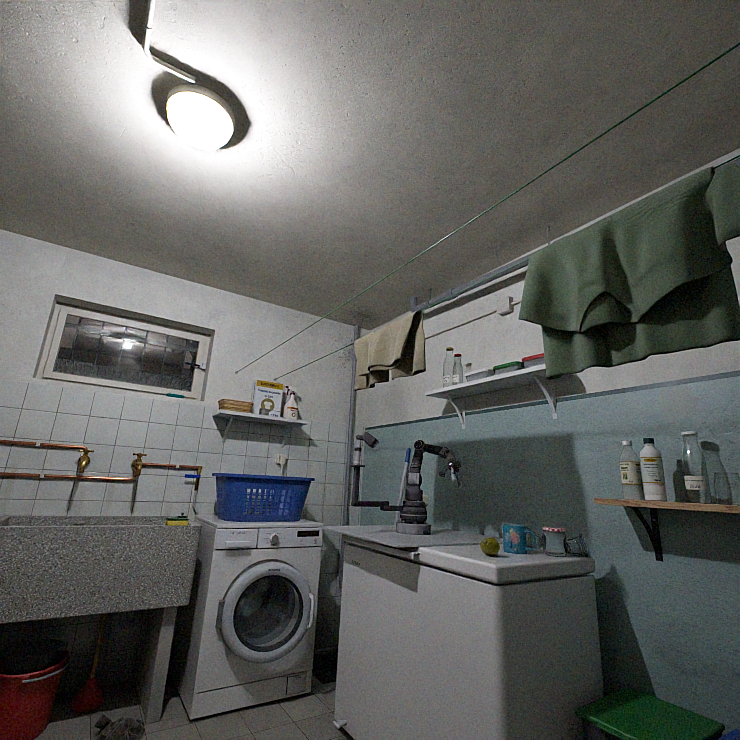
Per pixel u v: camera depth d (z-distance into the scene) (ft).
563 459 6.342
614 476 5.685
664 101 4.620
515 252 7.677
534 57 4.222
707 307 2.941
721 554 4.603
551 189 6.042
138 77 4.647
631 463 5.237
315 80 4.579
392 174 5.905
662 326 3.143
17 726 5.566
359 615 6.276
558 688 4.561
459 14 3.873
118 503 7.895
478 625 4.491
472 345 8.407
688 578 4.807
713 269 2.925
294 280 9.172
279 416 9.578
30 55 4.459
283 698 7.135
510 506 6.967
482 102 4.740
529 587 4.624
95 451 7.861
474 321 8.486
